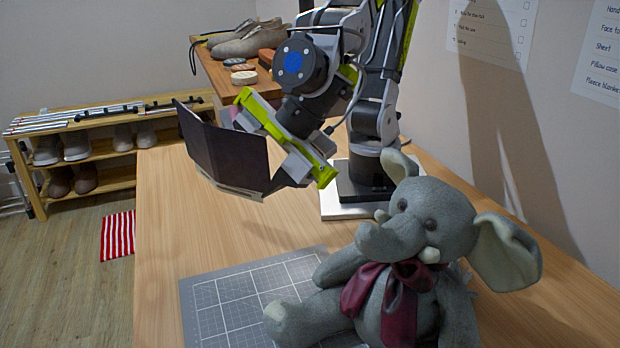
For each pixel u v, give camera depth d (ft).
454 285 1.477
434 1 2.806
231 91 3.911
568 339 1.646
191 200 2.662
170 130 7.819
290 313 1.593
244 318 1.798
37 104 7.276
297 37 1.674
